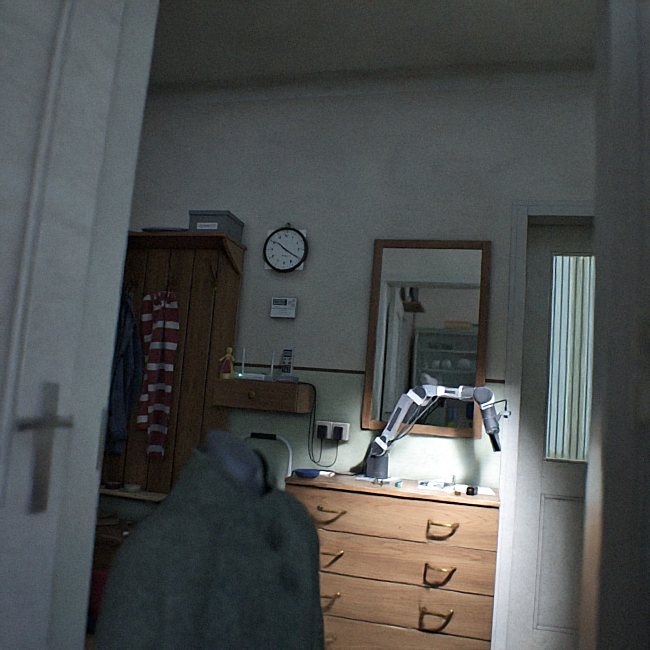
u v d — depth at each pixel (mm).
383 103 2856
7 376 903
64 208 989
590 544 884
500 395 2554
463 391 2365
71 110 991
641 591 742
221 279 2916
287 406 2516
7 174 894
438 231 2711
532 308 2695
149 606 831
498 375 2566
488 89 2735
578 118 2616
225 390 2595
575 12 2302
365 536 2261
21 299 917
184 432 2864
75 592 1126
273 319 2856
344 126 2891
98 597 1354
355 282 2778
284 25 2562
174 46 2782
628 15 898
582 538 2536
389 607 2205
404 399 2469
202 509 961
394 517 2243
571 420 2608
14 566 911
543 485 2589
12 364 905
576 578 2522
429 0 2320
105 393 1214
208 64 2924
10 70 887
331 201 2859
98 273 1159
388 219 2777
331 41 2656
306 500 2335
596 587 816
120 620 825
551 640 2499
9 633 902
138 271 3039
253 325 2878
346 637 2230
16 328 911
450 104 2772
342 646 2229
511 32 2475
